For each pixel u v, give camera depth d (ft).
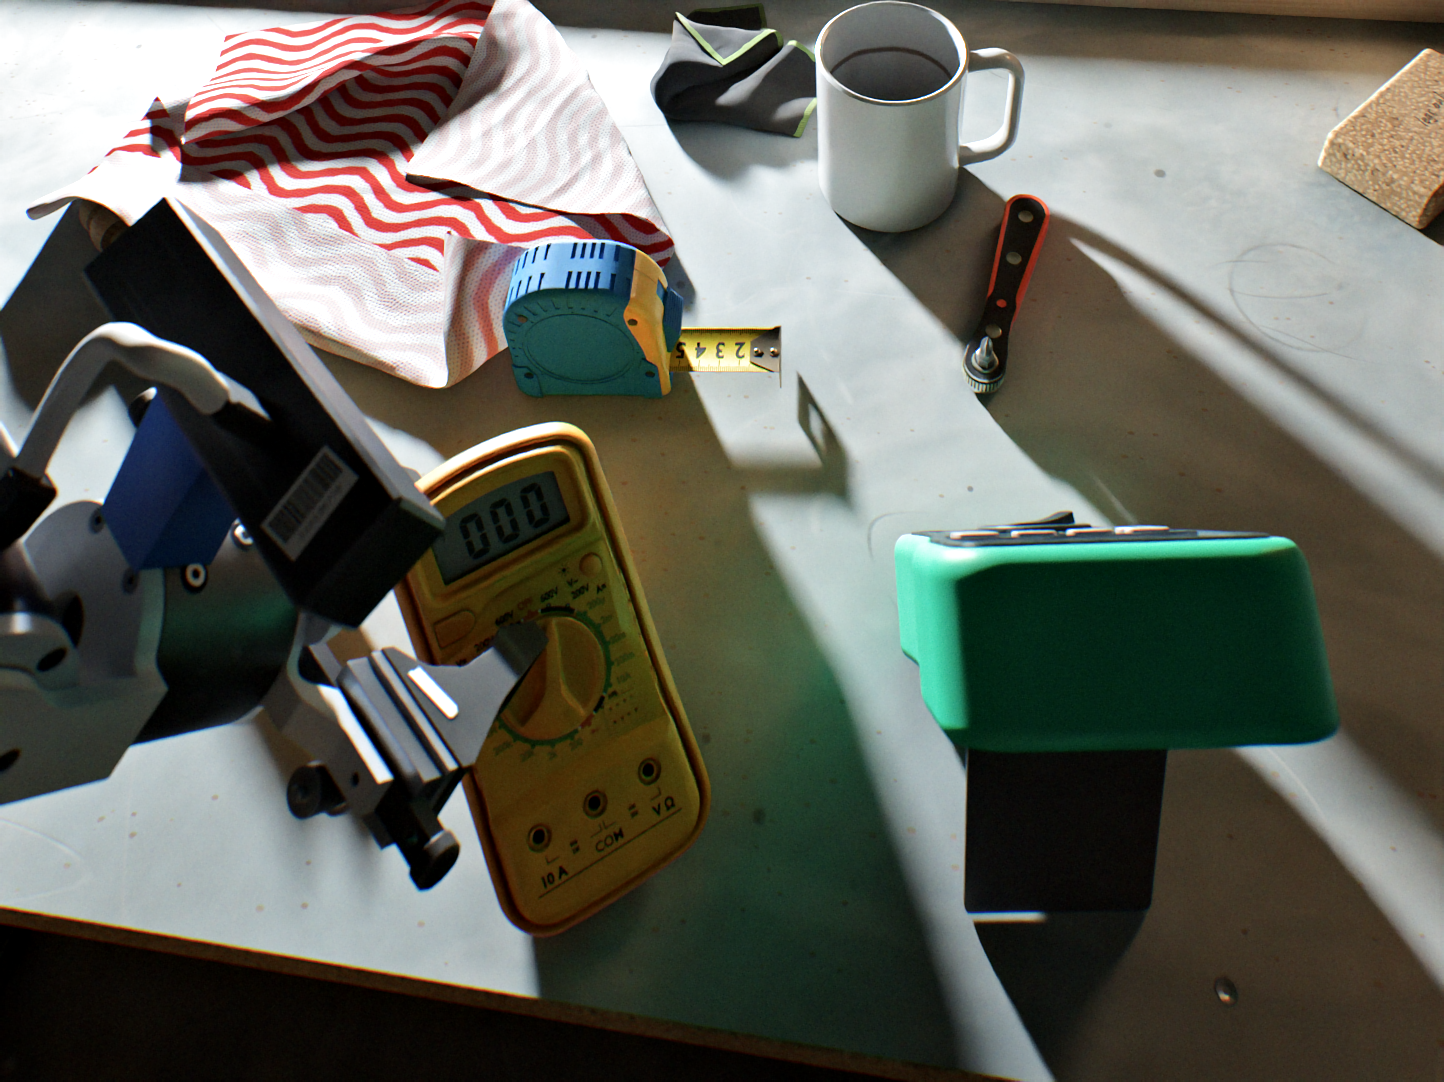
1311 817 1.361
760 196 2.156
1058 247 2.024
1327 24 2.430
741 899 1.333
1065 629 0.932
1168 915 1.298
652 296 1.736
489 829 1.284
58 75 2.550
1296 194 2.083
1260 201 2.076
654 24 2.562
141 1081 3.440
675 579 1.619
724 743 1.458
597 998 1.272
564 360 1.785
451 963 1.303
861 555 1.630
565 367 1.796
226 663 0.950
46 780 0.820
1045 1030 1.229
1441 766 1.393
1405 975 1.246
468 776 1.287
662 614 1.584
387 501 0.827
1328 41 2.389
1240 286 1.939
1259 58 2.363
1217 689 0.911
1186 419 1.759
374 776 0.963
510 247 1.877
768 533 1.662
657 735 1.320
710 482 1.727
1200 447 1.723
